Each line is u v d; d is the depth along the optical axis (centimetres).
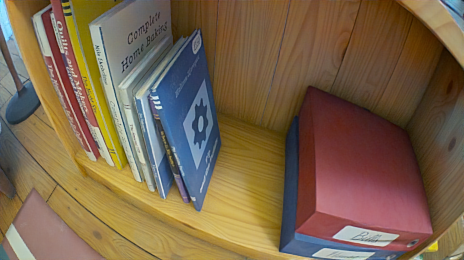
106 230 41.2
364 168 24.7
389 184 21.8
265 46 39.3
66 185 47.6
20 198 41.8
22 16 23.0
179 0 40.8
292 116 46.1
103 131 34.6
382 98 31.5
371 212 19.5
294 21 33.7
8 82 82.4
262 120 50.7
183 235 41.9
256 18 36.8
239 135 49.8
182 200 38.5
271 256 31.5
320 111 33.8
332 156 26.9
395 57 25.4
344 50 31.6
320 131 30.5
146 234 41.6
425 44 18.9
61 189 46.6
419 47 20.4
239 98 49.8
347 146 28.0
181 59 27.3
